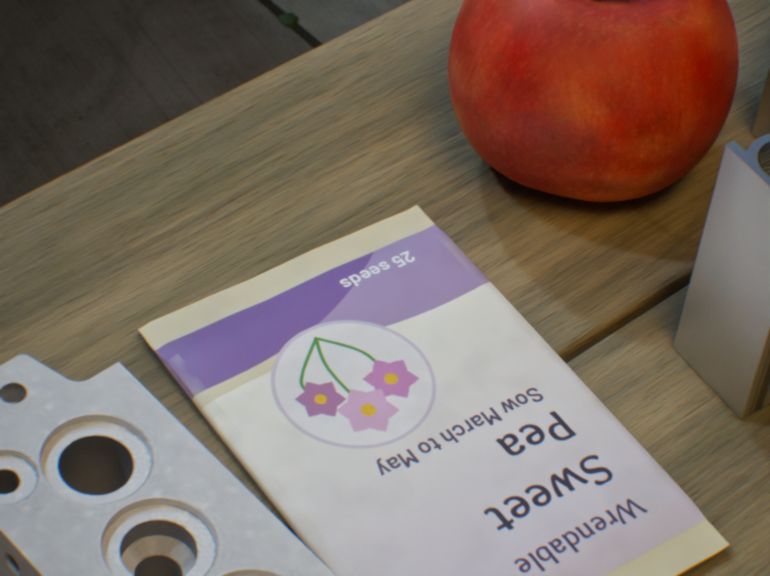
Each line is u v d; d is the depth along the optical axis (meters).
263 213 0.547
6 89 1.795
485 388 0.508
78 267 0.528
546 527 0.483
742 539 0.494
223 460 0.494
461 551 0.477
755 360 0.504
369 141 0.568
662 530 0.488
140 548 0.432
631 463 0.499
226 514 0.430
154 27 1.864
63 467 0.442
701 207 0.565
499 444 0.498
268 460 0.488
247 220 0.545
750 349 0.504
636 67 0.519
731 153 0.482
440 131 0.573
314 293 0.523
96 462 0.449
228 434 0.493
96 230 0.537
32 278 0.524
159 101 1.803
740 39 0.612
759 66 0.605
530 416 0.504
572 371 0.517
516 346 0.519
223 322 0.516
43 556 0.418
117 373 0.451
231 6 1.892
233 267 0.534
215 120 0.568
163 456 0.438
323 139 0.567
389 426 0.498
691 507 0.493
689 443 0.511
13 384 0.447
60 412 0.443
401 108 0.578
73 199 0.543
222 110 0.570
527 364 0.515
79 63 1.825
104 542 0.425
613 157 0.531
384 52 0.592
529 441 0.499
